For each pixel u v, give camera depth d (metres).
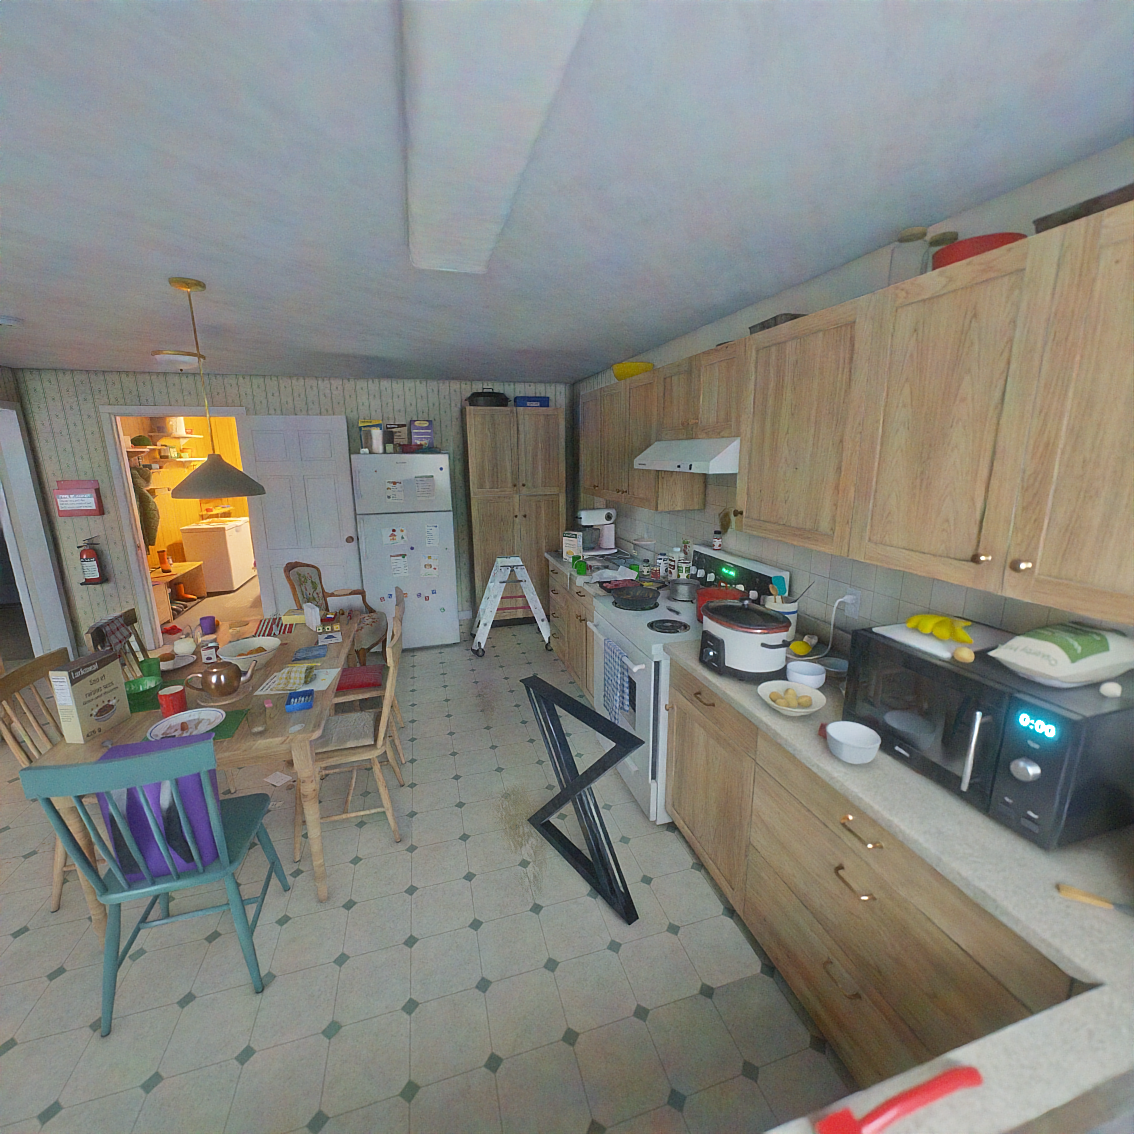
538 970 1.721
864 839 1.243
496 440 4.657
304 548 4.679
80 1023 1.574
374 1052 1.490
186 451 6.514
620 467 3.314
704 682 1.851
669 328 2.878
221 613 5.629
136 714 1.929
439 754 2.959
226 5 0.781
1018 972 0.926
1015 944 0.927
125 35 0.835
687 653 2.044
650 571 3.437
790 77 0.944
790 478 1.813
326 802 2.561
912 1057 1.155
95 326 2.708
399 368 4.148
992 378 1.162
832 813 1.339
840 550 1.609
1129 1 0.790
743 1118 1.335
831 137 1.127
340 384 4.600
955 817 1.123
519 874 2.113
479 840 2.300
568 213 1.475
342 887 2.058
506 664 4.204
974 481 1.215
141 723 1.864
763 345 1.888
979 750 1.116
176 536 6.373
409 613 4.411
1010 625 1.445
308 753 1.843
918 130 1.106
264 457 4.470
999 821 1.087
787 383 1.793
